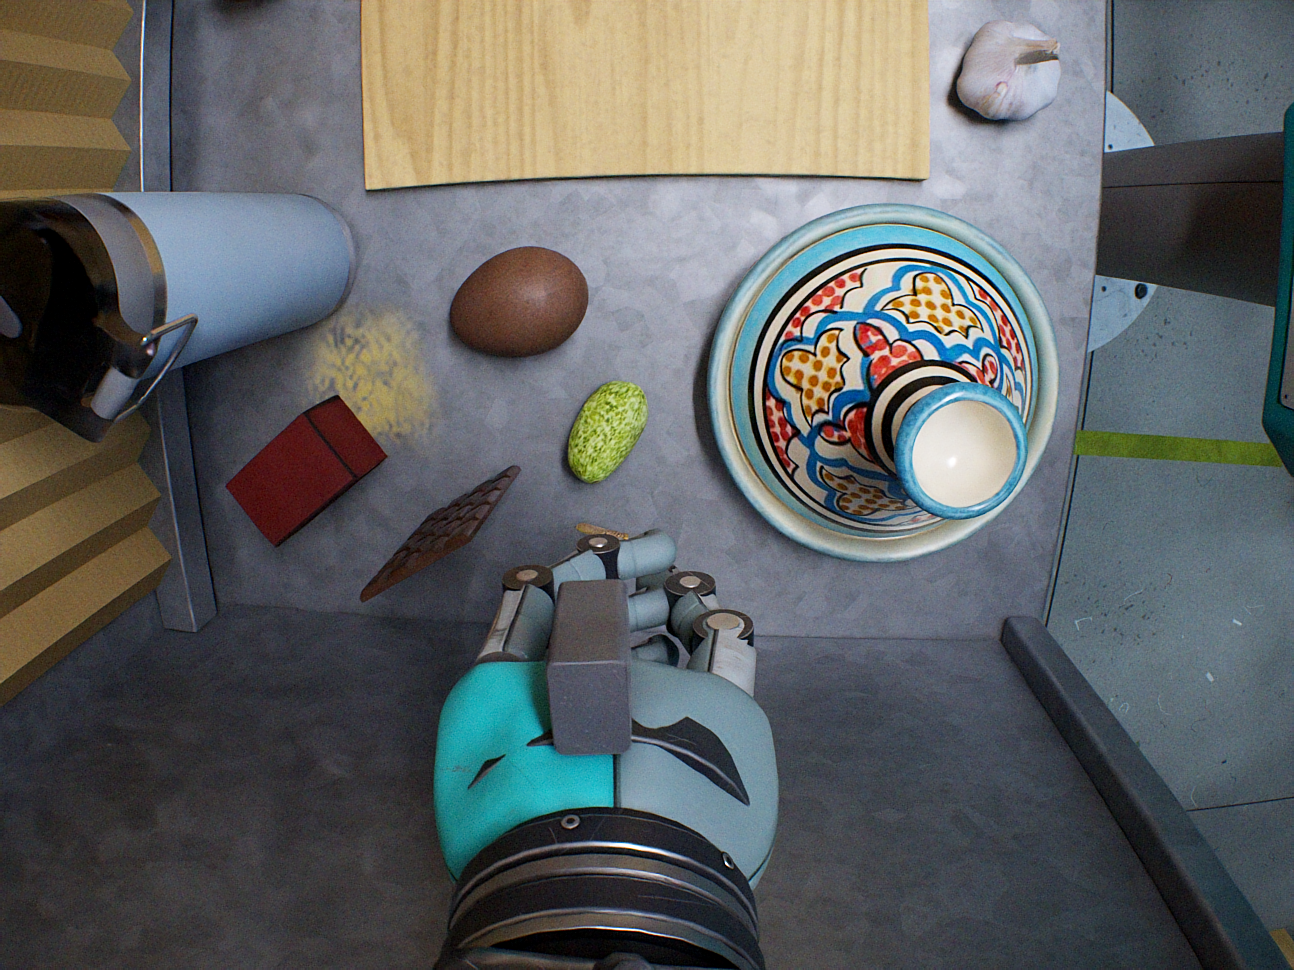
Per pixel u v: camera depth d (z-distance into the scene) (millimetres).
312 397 496
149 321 271
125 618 458
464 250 463
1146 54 1135
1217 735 1522
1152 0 1102
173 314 286
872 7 396
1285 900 1679
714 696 179
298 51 430
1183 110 1157
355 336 482
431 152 435
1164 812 315
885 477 377
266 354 489
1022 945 274
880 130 417
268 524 467
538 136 430
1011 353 393
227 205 339
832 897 307
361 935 279
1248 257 597
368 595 401
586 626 153
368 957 269
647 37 410
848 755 401
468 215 457
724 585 518
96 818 320
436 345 481
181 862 303
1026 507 490
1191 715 1509
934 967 268
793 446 416
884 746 408
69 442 387
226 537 530
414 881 310
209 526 529
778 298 416
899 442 311
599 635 150
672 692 171
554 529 513
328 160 450
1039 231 438
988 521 451
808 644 515
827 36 403
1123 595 1434
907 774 385
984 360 367
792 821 354
